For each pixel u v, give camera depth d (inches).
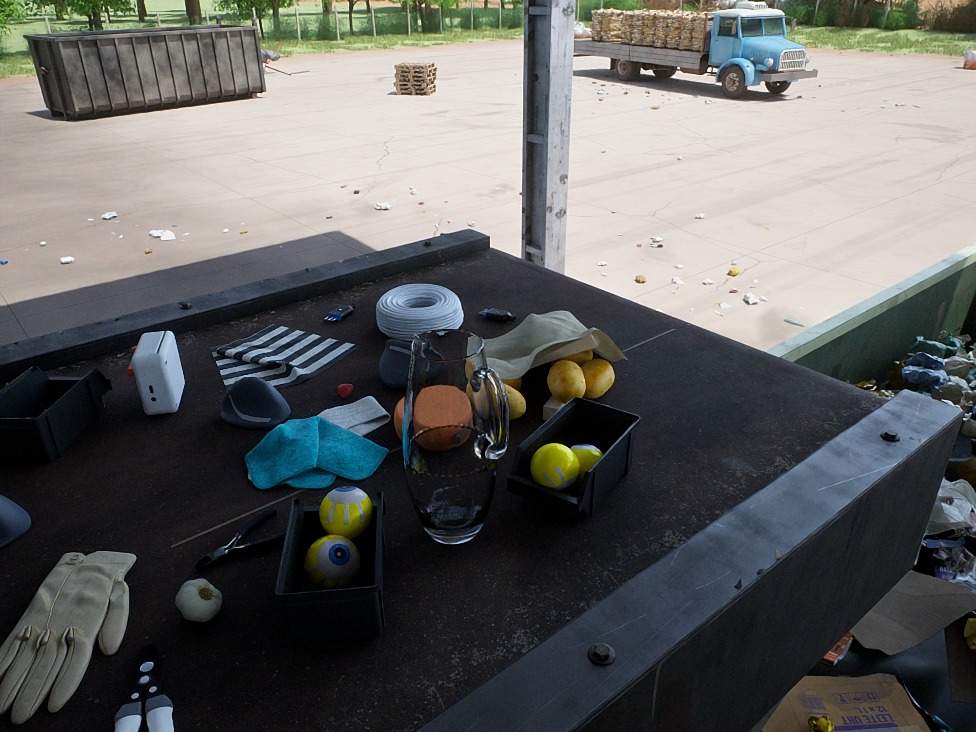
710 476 40.66
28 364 51.52
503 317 58.77
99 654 30.33
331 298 63.95
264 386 44.78
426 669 29.50
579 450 38.68
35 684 28.62
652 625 29.61
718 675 32.89
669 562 32.78
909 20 1833.11
